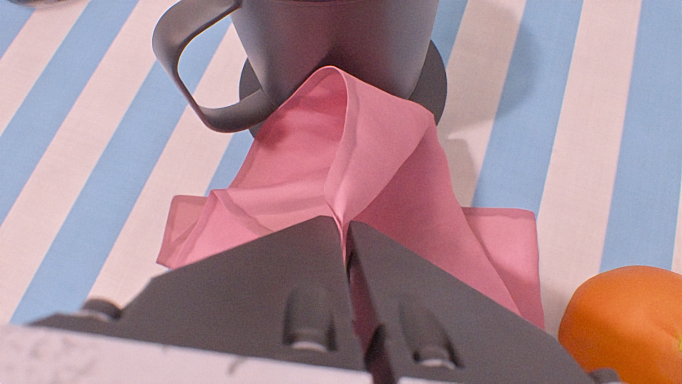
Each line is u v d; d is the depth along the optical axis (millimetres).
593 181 228
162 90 260
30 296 223
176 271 72
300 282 77
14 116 260
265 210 185
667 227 218
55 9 287
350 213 122
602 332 162
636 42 255
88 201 239
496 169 233
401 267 93
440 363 61
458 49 259
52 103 262
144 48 272
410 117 164
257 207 189
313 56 153
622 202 224
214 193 220
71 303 221
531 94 247
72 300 221
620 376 156
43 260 229
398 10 142
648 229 218
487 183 231
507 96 247
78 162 247
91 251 229
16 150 252
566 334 178
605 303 167
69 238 232
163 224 232
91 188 241
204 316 61
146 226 232
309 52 152
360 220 223
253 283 73
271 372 51
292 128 205
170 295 64
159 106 257
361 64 159
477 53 258
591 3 266
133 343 50
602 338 161
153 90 261
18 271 228
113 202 238
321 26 139
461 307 80
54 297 222
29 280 226
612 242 217
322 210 169
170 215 232
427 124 193
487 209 222
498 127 241
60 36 279
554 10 266
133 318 57
